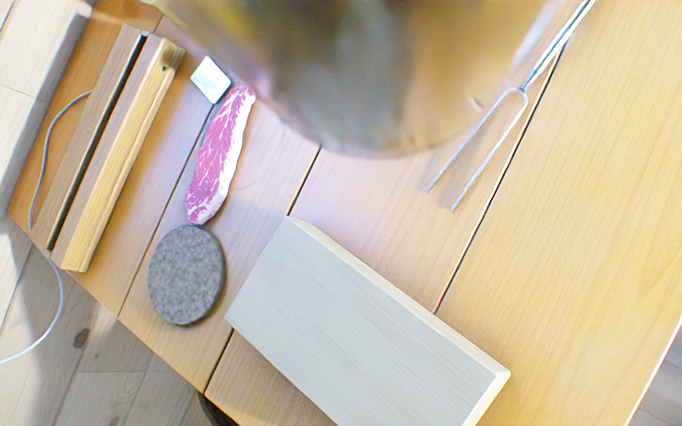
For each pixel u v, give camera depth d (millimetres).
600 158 426
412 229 488
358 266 475
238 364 546
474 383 404
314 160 548
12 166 764
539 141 450
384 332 442
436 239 477
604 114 430
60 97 757
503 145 464
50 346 929
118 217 658
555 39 446
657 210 401
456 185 477
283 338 482
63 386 982
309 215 537
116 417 1115
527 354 427
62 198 657
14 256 818
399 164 504
